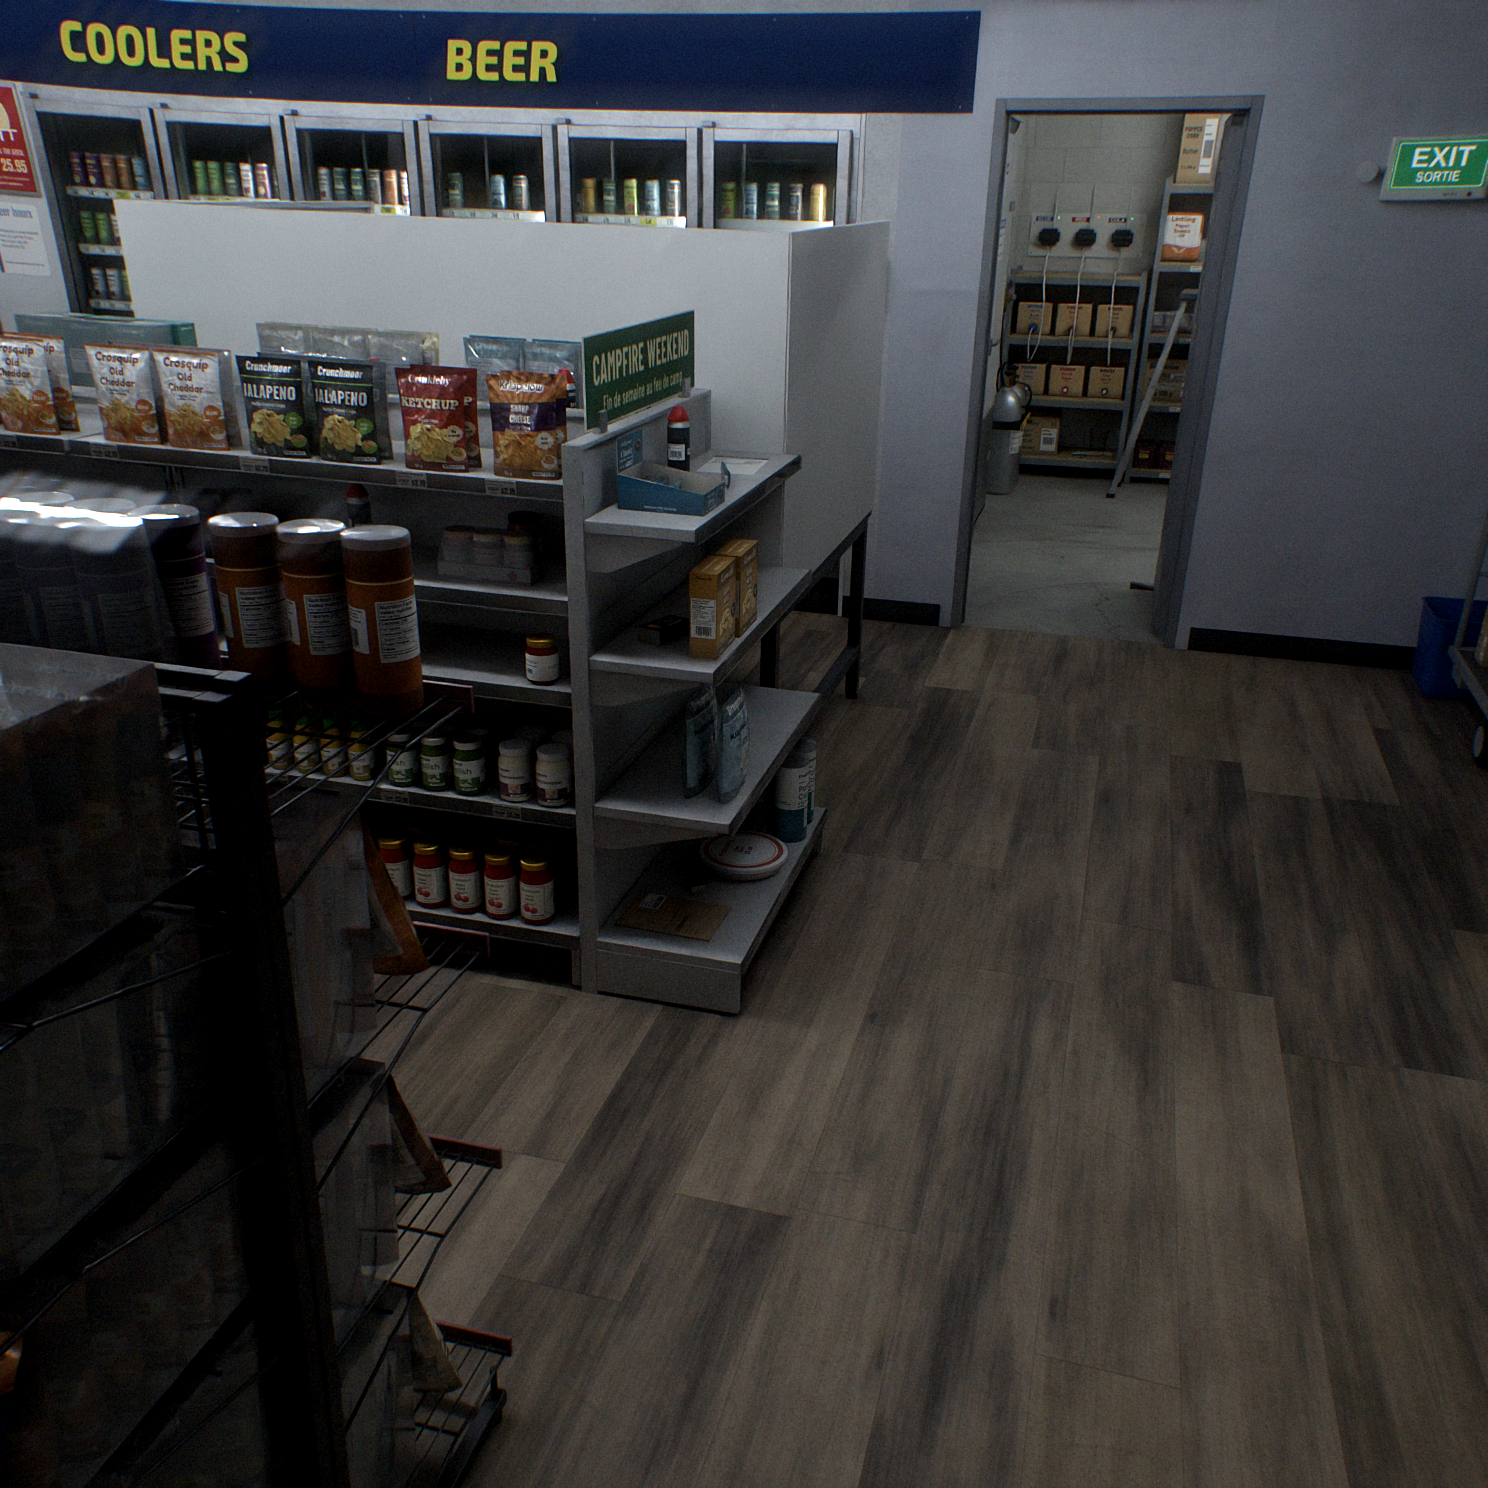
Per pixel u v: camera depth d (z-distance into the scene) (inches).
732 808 118.72
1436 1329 92.41
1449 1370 89.43
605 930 125.66
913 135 208.08
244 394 117.27
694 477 116.23
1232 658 222.08
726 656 114.68
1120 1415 84.97
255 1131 64.05
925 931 138.33
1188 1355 89.39
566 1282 93.73
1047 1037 121.66
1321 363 205.01
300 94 230.74
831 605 240.04
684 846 141.92
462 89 223.24
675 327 126.80
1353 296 200.73
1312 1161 107.34
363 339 137.53
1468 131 190.35
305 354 139.48
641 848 134.76
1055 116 342.84
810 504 153.11
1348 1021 125.46
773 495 141.23
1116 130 340.48
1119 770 178.20
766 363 136.33
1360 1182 105.31
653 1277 94.27
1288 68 192.75
